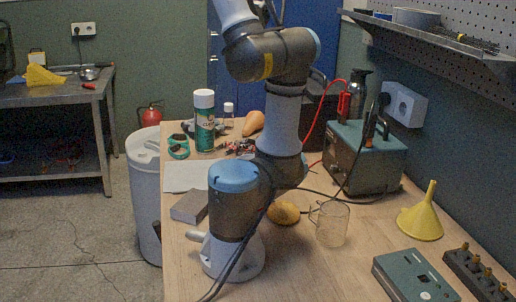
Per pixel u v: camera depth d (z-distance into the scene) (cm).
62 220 217.8
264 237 80.6
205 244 69.8
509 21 65.6
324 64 149.1
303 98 114.6
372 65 123.7
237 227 64.9
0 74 242.8
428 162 98.6
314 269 72.3
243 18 54.3
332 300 65.2
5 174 222.5
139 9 255.7
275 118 66.9
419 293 61.6
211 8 195.3
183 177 100.5
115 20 254.9
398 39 103.9
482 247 79.7
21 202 230.5
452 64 83.4
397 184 96.8
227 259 66.9
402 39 102.0
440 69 87.8
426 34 73.2
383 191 96.7
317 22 140.6
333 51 147.4
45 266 181.6
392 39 106.9
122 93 279.7
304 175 75.2
